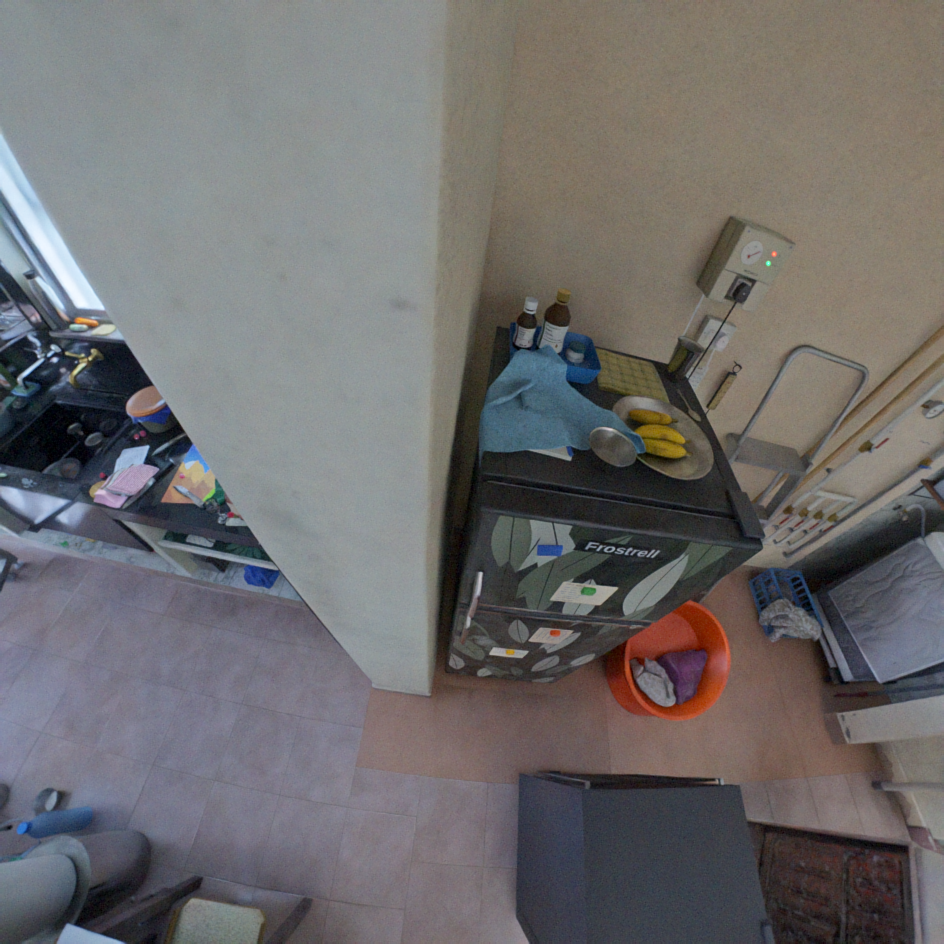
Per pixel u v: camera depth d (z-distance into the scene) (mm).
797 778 1534
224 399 272
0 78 112
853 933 733
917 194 688
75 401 1384
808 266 871
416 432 288
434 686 1637
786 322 1007
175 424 1386
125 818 1094
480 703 1620
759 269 821
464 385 877
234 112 132
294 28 111
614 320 1086
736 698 1768
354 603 632
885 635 1546
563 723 1610
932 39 486
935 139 601
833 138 648
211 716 1378
